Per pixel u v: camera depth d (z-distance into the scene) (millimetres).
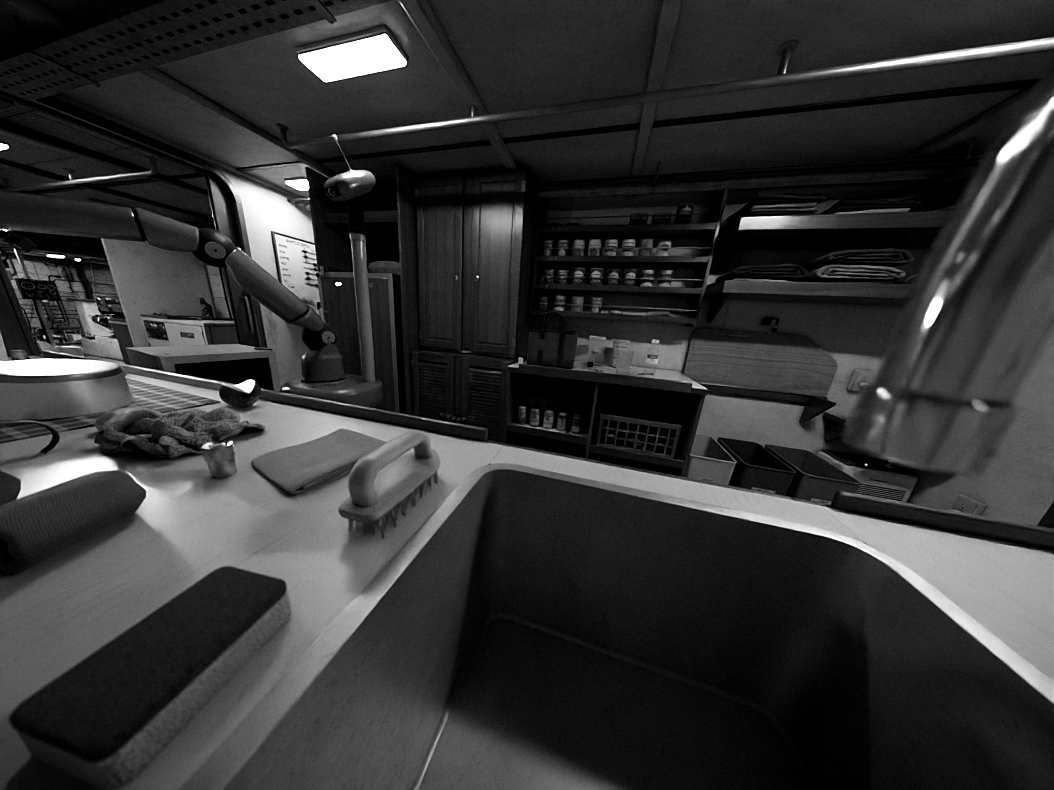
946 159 1159
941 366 73
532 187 1649
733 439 1869
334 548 290
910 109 1016
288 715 172
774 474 1489
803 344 1669
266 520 322
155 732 149
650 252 1679
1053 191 59
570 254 1889
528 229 1689
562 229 1751
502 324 1773
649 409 2041
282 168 1770
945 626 262
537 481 456
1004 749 217
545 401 1981
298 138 1442
